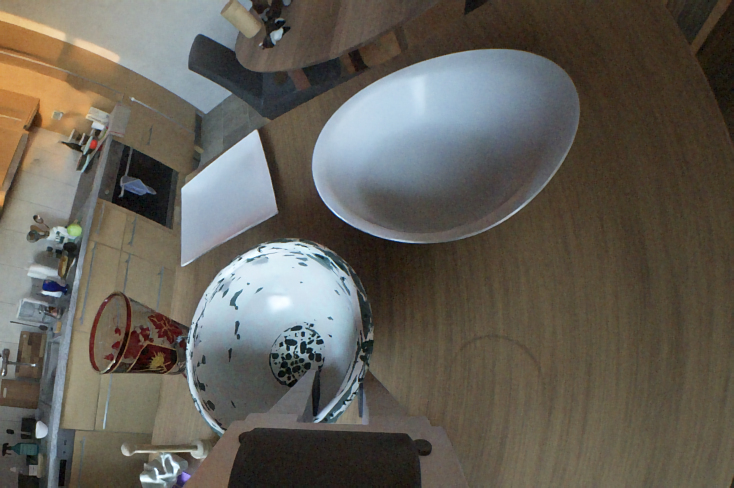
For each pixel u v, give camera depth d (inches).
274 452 2.04
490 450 2.96
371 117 3.43
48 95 48.89
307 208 7.24
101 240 60.47
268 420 4.01
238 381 9.45
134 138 57.99
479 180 2.07
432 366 4.37
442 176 2.83
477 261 2.87
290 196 7.77
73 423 65.23
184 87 56.27
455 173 2.50
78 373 63.84
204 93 57.41
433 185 3.13
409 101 2.36
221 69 25.14
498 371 2.81
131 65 48.79
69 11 27.78
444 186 2.89
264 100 28.66
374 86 2.65
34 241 69.45
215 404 8.90
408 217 4.07
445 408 4.07
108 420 69.55
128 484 75.62
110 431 71.96
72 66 42.82
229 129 58.54
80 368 63.87
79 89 47.23
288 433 2.17
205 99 60.20
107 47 41.43
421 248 4.16
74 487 67.91
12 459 81.54
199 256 11.86
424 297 4.37
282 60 14.10
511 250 2.05
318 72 17.90
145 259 66.96
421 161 3.15
